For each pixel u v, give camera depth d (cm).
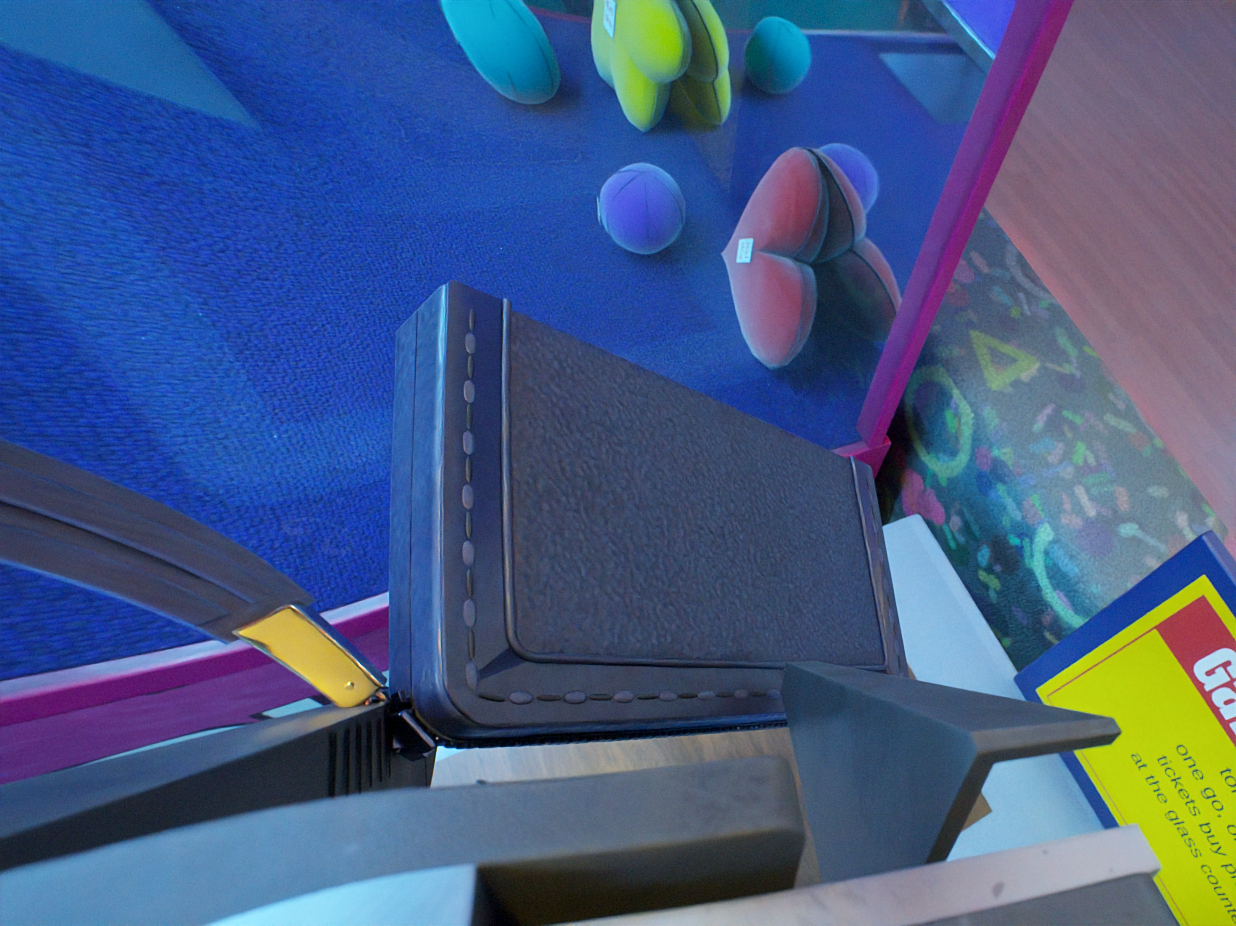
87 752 53.1
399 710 11.3
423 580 11.3
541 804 5.3
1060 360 82.8
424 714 11.0
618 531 14.3
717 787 5.8
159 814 6.6
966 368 77.6
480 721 10.9
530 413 13.3
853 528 22.0
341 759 9.1
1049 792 58.4
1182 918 53.4
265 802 7.7
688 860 5.6
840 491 22.0
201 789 6.9
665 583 15.0
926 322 59.1
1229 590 39.7
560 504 13.3
